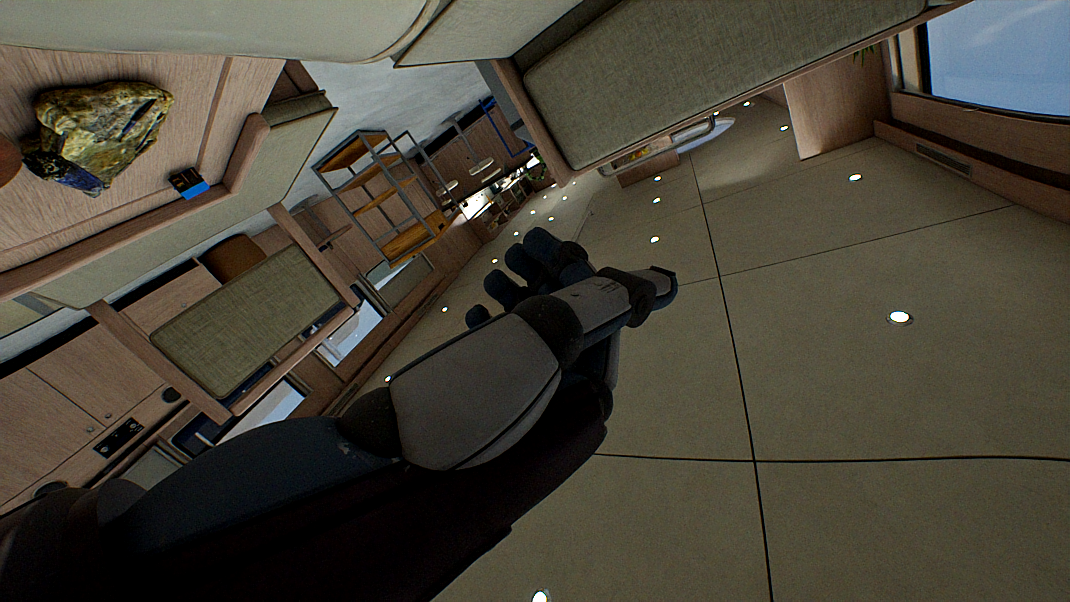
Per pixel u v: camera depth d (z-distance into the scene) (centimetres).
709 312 161.2
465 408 5.1
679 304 178.6
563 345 6.5
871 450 80.5
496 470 5.2
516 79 96.8
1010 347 76.6
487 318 13.1
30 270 18.7
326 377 313.0
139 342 50.8
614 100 91.7
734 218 218.0
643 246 256.5
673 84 83.9
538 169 694.7
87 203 18.5
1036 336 74.6
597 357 8.3
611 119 95.5
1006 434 64.7
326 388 310.2
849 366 102.3
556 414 6.3
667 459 113.3
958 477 64.7
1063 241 87.4
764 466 94.0
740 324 144.3
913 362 90.6
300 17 6.5
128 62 12.5
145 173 20.7
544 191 689.3
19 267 18.4
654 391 140.9
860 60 181.7
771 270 160.1
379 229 409.8
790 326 128.6
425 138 408.1
